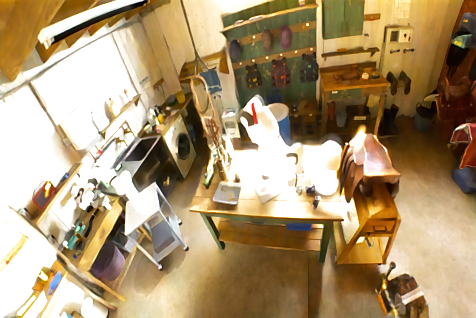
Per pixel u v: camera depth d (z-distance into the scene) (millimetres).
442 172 1891
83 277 1894
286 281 1780
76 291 1767
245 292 1818
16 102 1253
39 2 687
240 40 2785
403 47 2106
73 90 1880
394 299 1044
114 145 2507
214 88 3010
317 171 1588
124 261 2191
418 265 1409
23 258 1251
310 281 1711
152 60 3270
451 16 1713
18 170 1271
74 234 1747
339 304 1493
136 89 2888
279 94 3173
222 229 2140
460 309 1041
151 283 2133
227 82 3308
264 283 1829
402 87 2494
